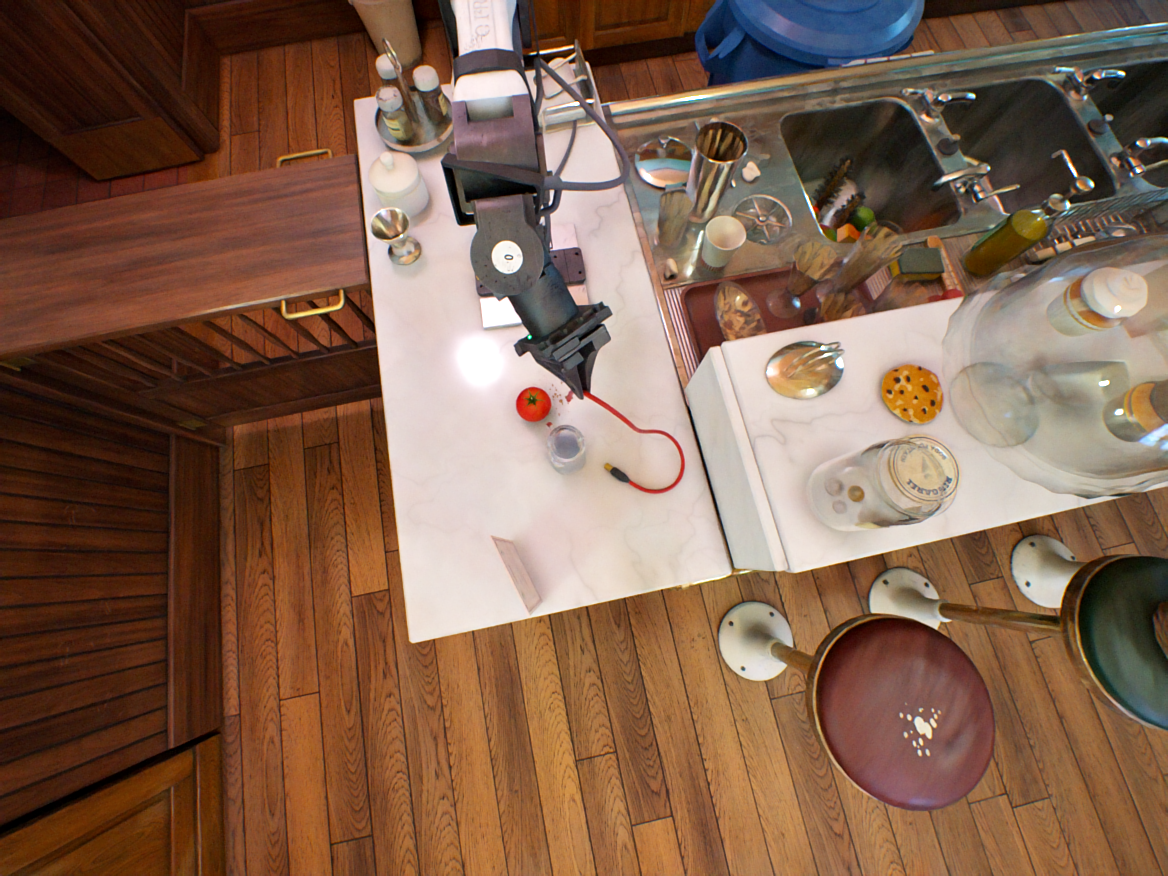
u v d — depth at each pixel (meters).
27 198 1.995
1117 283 0.447
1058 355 0.617
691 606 1.559
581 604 0.691
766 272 0.942
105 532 1.228
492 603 0.691
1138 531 1.615
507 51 0.379
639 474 0.740
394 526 1.629
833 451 0.584
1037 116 1.159
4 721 0.932
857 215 1.234
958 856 1.372
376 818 1.405
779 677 1.502
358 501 1.652
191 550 1.483
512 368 0.786
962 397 0.602
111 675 1.167
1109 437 0.588
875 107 1.107
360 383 1.525
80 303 0.823
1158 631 0.802
